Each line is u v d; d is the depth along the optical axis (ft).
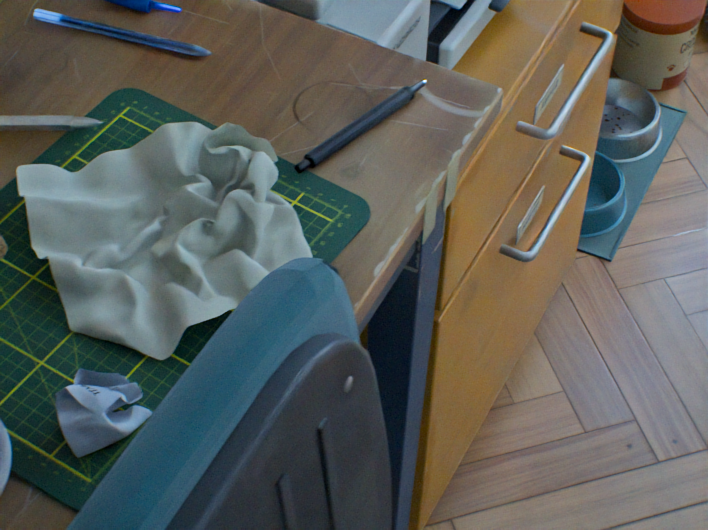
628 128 7.197
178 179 3.472
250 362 2.334
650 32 7.149
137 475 2.177
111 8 3.952
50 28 3.896
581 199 6.054
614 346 6.379
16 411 3.108
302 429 2.418
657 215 6.871
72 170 3.556
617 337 6.411
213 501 2.219
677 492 5.917
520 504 5.869
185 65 3.814
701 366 6.319
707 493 5.917
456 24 4.448
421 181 3.567
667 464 6.001
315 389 2.420
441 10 4.444
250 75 3.795
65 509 2.972
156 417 2.260
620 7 5.410
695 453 6.037
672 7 7.169
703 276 6.640
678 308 6.520
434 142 3.652
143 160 3.551
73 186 3.514
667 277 6.632
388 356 4.322
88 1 3.968
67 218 3.389
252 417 2.317
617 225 6.818
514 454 6.018
